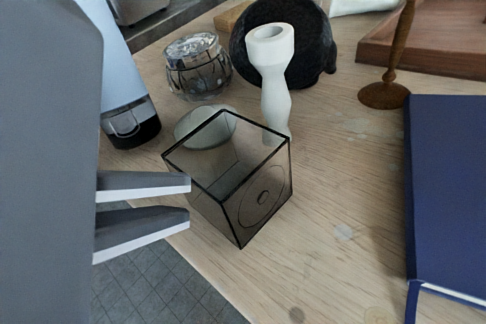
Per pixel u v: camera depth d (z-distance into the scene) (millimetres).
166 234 98
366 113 298
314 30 249
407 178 214
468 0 408
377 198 222
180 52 351
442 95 266
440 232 176
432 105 259
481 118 235
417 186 203
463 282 155
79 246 51
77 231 51
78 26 51
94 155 54
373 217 211
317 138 288
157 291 1088
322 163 262
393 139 263
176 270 1134
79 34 51
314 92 348
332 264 194
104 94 297
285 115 261
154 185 90
